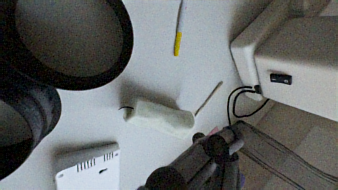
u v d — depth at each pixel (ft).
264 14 0.879
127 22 0.449
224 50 0.940
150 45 0.690
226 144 0.269
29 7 0.459
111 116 0.724
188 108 0.971
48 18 0.488
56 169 0.600
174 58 0.780
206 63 0.904
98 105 0.673
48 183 0.693
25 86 0.439
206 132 1.174
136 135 0.842
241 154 1.576
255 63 0.864
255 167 1.433
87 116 0.667
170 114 0.734
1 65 0.445
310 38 0.684
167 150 1.022
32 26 0.477
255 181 1.365
